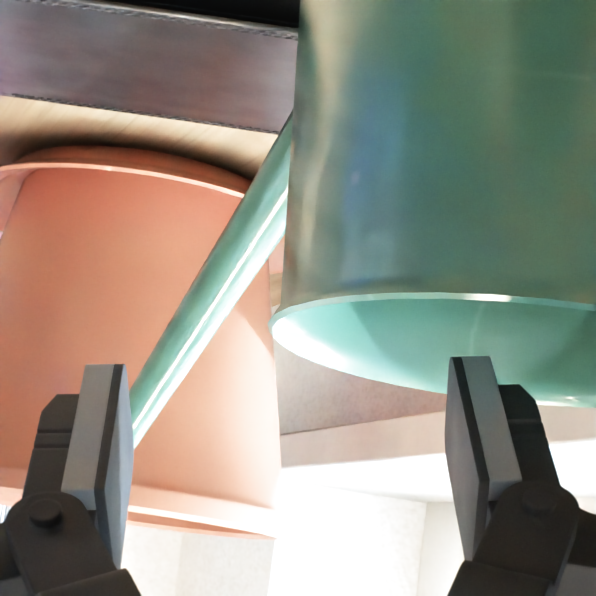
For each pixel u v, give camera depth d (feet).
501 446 0.669
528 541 0.601
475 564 0.567
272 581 2.586
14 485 1.636
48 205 1.823
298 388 2.653
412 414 2.195
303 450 2.325
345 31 0.776
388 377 0.966
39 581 0.580
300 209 0.796
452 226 0.700
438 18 0.728
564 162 0.691
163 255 1.776
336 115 0.769
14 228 1.856
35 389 1.691
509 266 0.686
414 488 2.439
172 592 3.070
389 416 2.268
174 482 1.673
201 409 1.729
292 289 0.791
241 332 1.821
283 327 0.851
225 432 1.747
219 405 1.752
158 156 1.796
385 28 0.750
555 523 0.612
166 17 1.253
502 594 0.548
